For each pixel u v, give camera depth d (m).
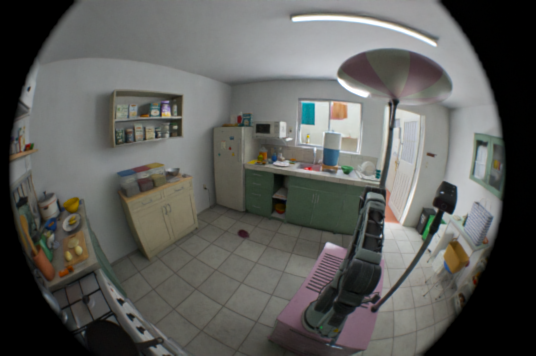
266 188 2.322
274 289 1.194
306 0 0.507
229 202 2.644
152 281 1.058
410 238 1.490
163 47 1.009
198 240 1.853
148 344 0.136
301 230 2.157
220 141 2.432
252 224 2.314
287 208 2.239
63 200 0.582
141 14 0.434
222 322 0.811
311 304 0.480
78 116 0.678
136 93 1.147
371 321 0.340
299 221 2.197
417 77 0.229
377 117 1.820
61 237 0.300
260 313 0.929
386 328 0.435
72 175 0.702
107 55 0.700
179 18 0.643
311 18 0.656
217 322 0.804
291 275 1.362
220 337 0.662
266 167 2.205
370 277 0.205
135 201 1.173
